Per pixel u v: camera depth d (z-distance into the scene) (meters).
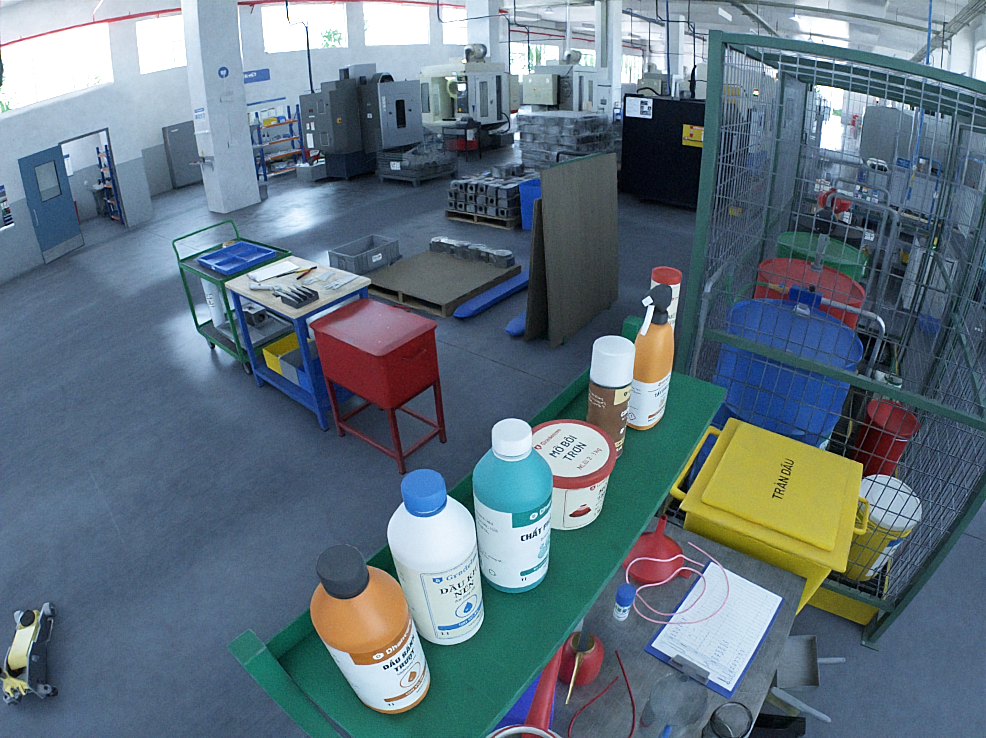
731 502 1.284
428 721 0.461
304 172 10.072
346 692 0.486
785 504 1.257
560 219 3.468
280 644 0.513
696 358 1.609
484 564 0.605
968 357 1.668
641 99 6.856
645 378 0.829
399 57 16.754
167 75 10.611
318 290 2.846
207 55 6.921
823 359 1.630
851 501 1.258
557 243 3.506
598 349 0.736
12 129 5.799
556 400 0.913
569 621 0.573
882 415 2.138
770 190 2.453
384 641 0.389
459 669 0.519
